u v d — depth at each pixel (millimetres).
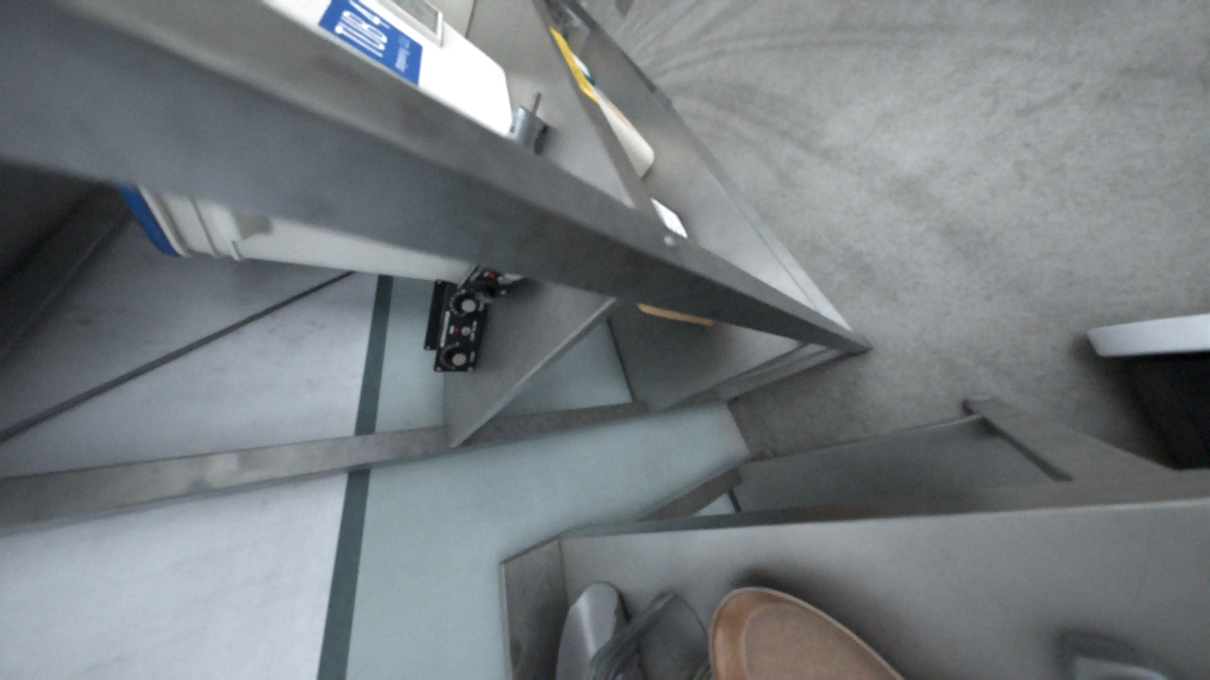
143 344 300
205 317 338
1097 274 522
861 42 839
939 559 156
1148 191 496
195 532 261
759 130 1046
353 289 456
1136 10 523
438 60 275
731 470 710
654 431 712
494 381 278
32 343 262
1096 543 124
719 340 556
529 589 373
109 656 213
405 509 356
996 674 139
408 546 340
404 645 300
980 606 145
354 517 326
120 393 276
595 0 2144
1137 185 504
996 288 605
